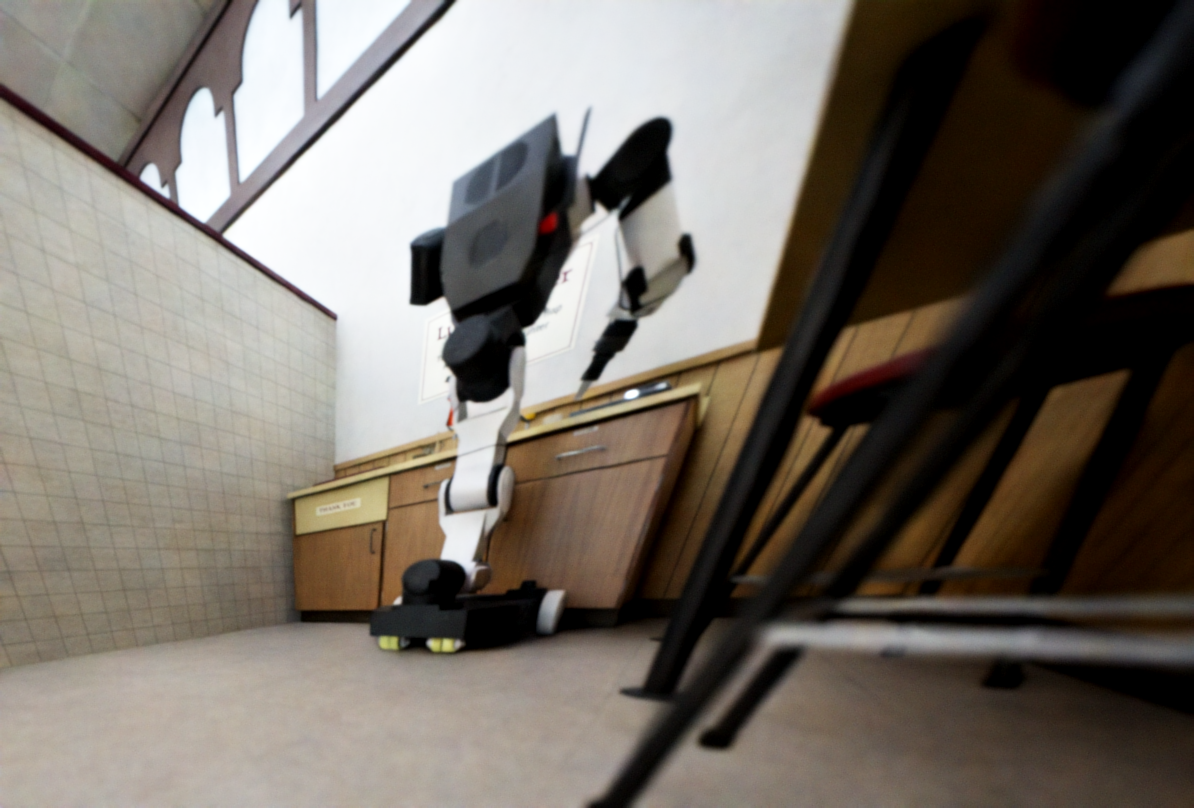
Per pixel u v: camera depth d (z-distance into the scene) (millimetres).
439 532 1721
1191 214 610
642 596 1715
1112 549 693
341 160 1823
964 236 625
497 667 1002
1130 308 483
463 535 1311
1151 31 189
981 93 427
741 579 881
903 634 222
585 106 1341
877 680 721
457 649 1277
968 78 412
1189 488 616
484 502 1250
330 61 1716
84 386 1404
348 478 1886
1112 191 164
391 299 1901
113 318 1405
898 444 211
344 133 1779
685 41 1184
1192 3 148
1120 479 731
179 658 1446
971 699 607
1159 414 709
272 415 1986
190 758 573
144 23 1938
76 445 1439
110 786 504
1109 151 162
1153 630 587
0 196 1133
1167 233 646
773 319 814
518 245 902
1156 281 830
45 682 1173
